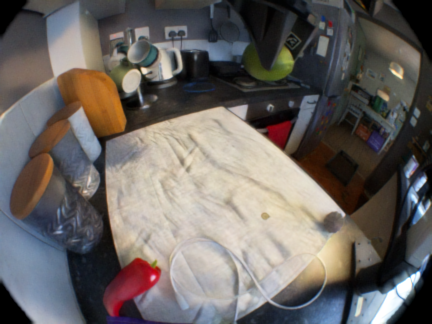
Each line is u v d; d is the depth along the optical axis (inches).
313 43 32.50
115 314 3.93
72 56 10.21
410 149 19.64
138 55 17.54
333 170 59.22
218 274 7.04
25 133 5.29
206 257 7.83
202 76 31.00
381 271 2.58
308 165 61.84
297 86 34.91
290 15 2.82
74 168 8.34
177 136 16.36
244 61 6.46
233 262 7.57
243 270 7.16
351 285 4.40
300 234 8.52
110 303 4.20
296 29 4.88
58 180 5.19
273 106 30.55
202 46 34.74
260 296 5.80
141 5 19.32
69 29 7.23
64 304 2.44
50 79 8.92
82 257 6.53
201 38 33.05
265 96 27.33
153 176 12.31
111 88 13.75
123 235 8.42
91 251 7.09
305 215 9.56
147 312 4.82
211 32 30.75
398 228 5.66
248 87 28.38
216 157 14.04
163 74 27.92
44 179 4.00
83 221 6.61
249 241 8.54
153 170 12.79
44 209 3.79
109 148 14.97
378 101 55.65
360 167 60.19
